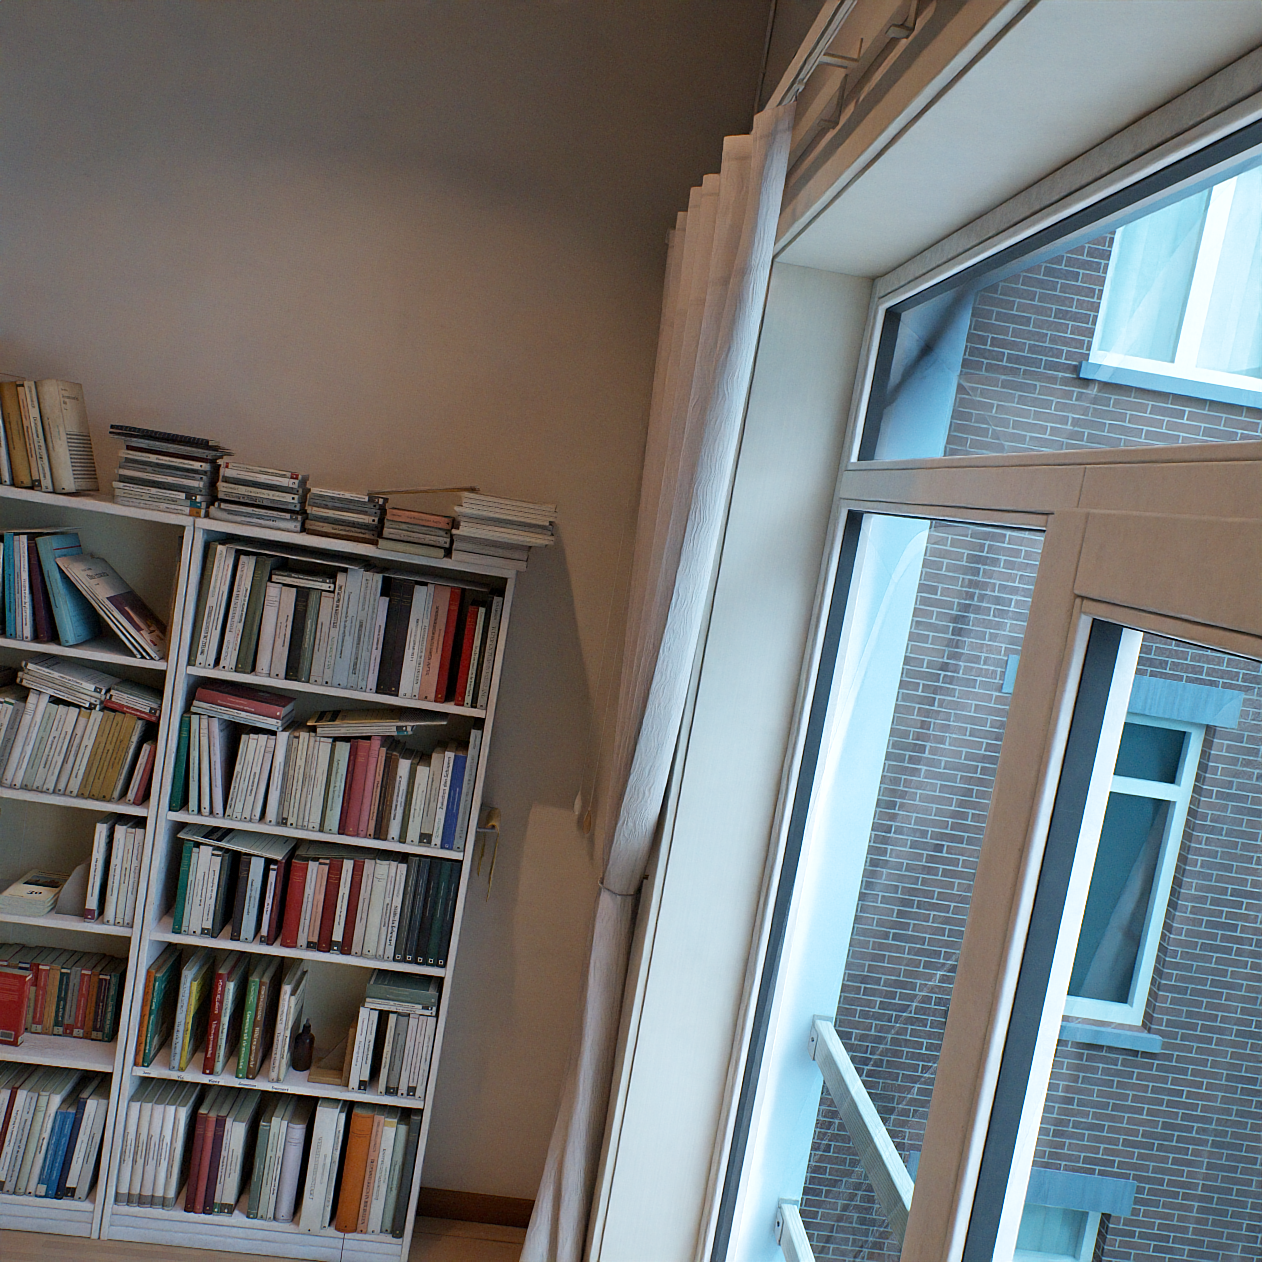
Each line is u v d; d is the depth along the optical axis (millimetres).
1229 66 1131
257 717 2849
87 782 2850
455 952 2938
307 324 2973
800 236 2096
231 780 2955
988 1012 1271
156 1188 2970
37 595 2783
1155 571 1064
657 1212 2552
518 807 3151
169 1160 2964
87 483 2836
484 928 3183
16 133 2881
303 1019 3152
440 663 2862
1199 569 995
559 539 3075
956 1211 1278
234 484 2797
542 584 3086
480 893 3172
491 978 3201
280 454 3006
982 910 1316
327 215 2946
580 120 2957
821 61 1787
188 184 2918
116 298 2939
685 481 2123
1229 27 1066
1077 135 1387
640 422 3053
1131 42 1125
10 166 2889
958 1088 1308
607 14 2933
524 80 2938
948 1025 1415
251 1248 2997
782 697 2438
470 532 2735
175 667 2819
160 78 2887
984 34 1175
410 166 2945
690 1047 2514
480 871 3165
